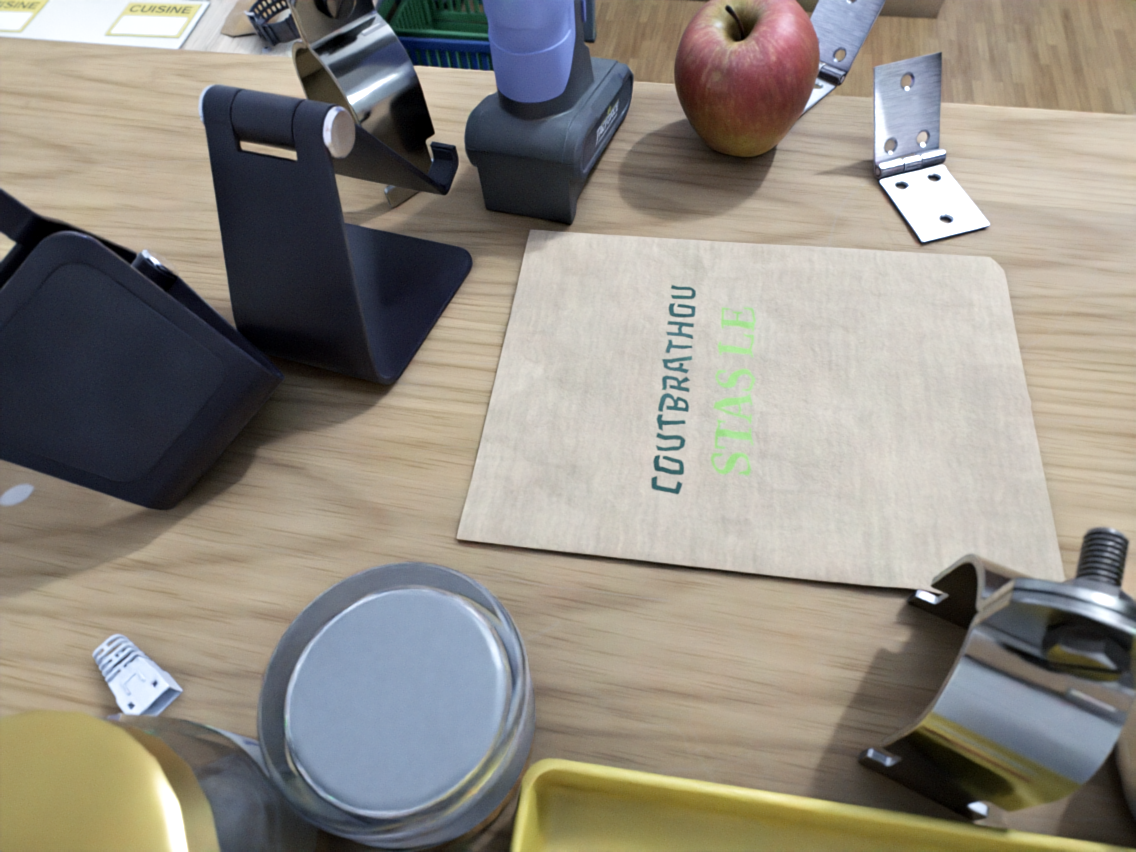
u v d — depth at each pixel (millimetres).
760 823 194
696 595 230
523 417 266
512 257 308
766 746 207
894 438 252
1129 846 190
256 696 223
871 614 224
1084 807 195
